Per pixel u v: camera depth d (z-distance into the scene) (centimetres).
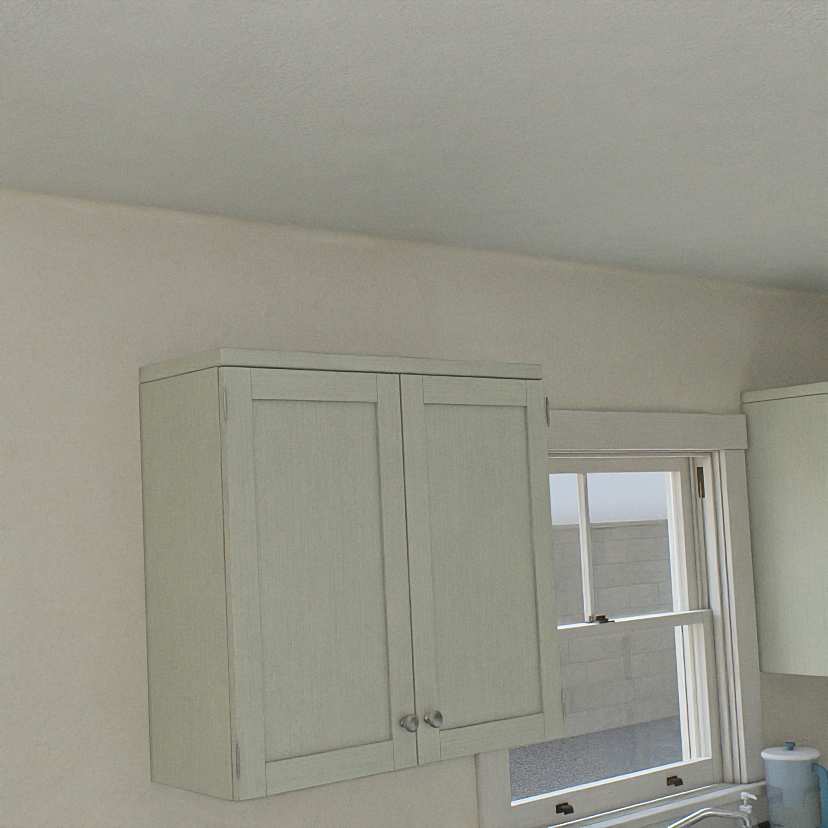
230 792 238.3
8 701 244.1
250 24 175.2
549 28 181.8
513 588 284.9
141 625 262.7
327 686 251.8
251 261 287.5
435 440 274.9
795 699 396.9
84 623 255.1
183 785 250.9
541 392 294.9
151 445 262.6
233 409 243.4
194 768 248.0
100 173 243.6
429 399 273.8
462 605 275.3
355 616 257.5
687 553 386.7
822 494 371.4
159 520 259.7
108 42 179.2
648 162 254.3
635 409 363.2
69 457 256.4
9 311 251.4
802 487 376.4
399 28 179.2
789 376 410.6
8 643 245.2
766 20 182.7
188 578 250.8
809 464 374.8
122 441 263.9
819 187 281.1
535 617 288.3
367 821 293.0
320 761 248.2
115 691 257.8
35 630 248.7
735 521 383.4
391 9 172.4
